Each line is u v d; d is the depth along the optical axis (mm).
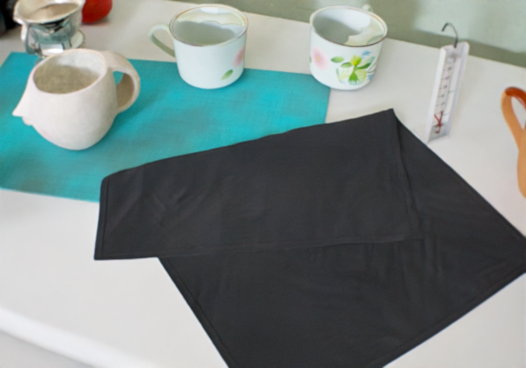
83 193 679
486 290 588
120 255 626
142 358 552
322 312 578
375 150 715
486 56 930
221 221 648
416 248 624
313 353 550
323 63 760
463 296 584
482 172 694
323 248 627
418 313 574
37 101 657
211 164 692
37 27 745
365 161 705
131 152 720
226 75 771
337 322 571
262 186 678
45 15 816
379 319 571
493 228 638
